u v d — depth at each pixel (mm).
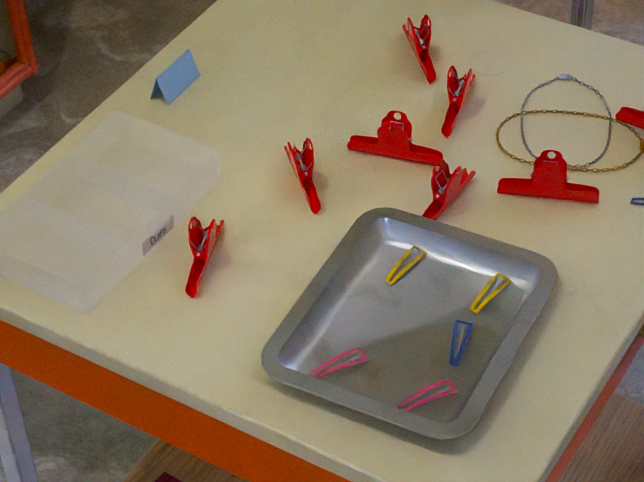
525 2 3075
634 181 1517
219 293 1422
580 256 1442
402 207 1501
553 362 1346
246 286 1428
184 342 1378
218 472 1930
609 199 1499
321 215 1496
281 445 1307
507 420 1299
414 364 1348
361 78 1655
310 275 1436
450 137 1577
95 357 1383
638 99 1612
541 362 1346
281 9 1755
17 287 1437
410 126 1534
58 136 2813
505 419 1300
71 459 2259
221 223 1472
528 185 1505
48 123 2842
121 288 1431
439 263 1440
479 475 1258
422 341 1367
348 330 1380
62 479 2232
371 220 1456
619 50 1676
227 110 1622
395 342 1368
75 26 3066
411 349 1361
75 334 1390
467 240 1431
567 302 1399
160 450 1959
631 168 1532
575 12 2231
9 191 1538
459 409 1304
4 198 1530
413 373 1340
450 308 1396
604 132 1574
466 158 1551
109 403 1467
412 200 1508
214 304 1412
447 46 1692
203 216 1501
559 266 1433
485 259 1427
